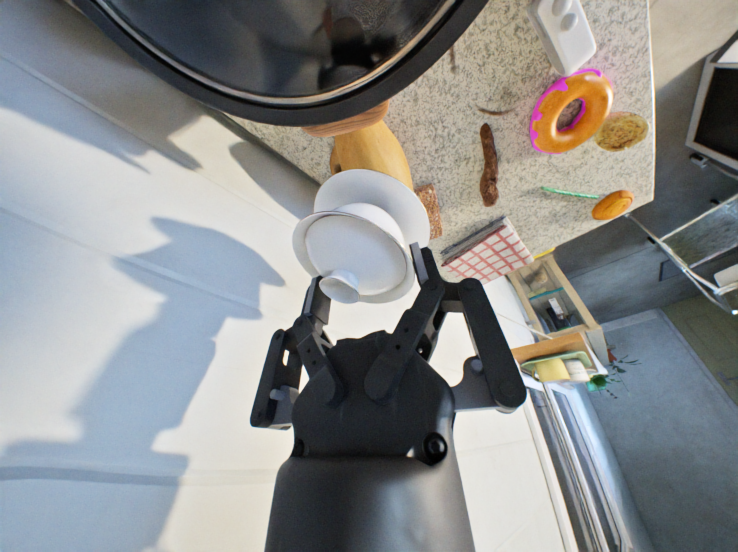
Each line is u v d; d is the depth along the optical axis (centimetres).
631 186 34.0
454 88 25.2
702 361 195.0
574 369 70.0
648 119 25.6
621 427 225.5
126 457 10.9
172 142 22.6
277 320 22.3
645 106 24.4
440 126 28.9
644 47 19.8
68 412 10.0
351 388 9.4
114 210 16.0
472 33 21.0
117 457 10.6
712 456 162.4
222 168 26.1
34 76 14.7
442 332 47.2
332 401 8.8
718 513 147.3
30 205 12.0
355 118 17.8
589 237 153.7
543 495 45.6
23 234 11.3
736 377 168.5
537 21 18.8
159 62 12.1
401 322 9.9
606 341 250.9
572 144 26.4
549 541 38.2
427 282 11.3
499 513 31.8
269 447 16.5
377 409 8.4
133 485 10.5
